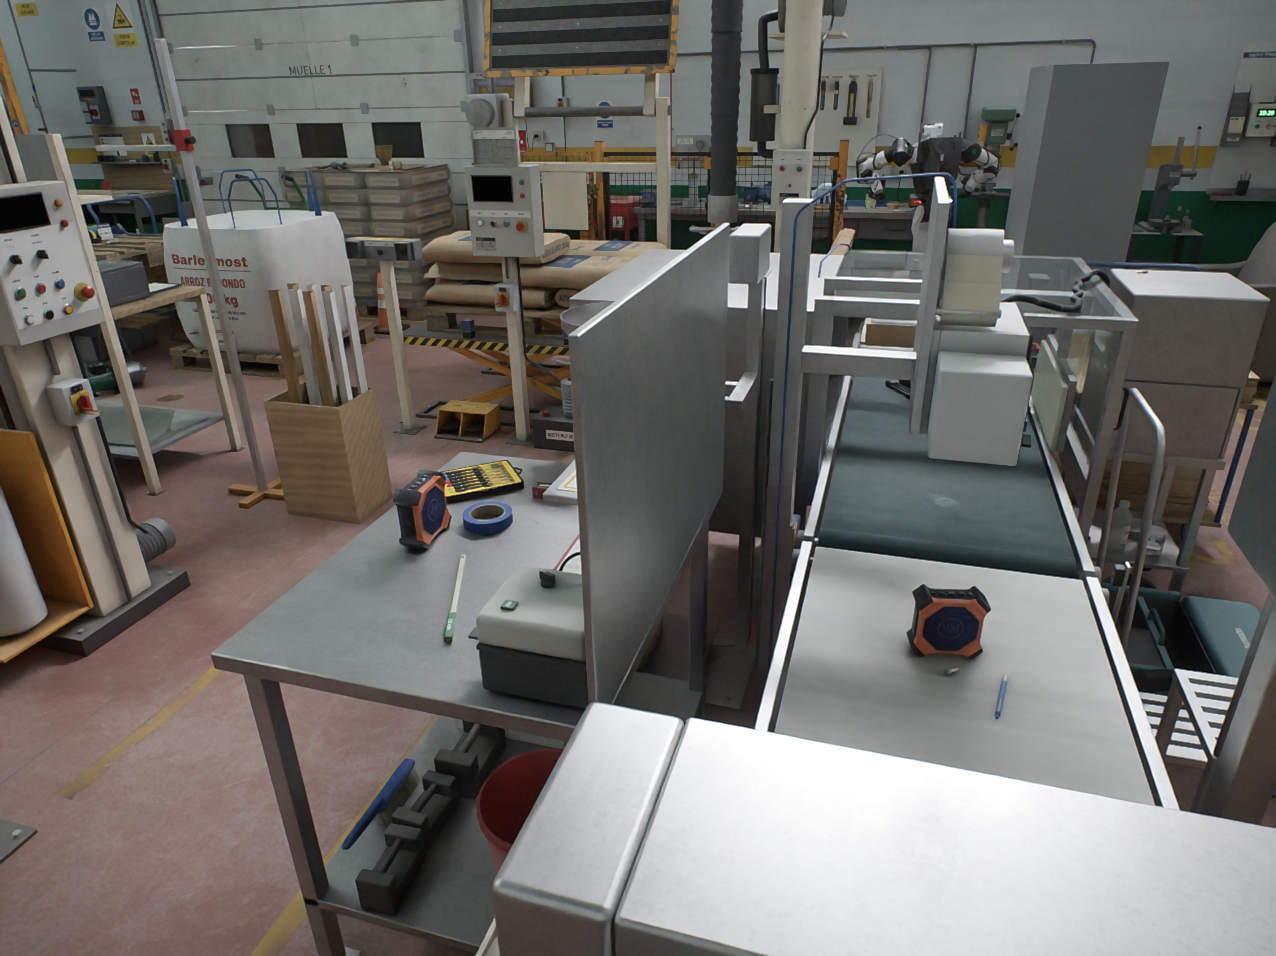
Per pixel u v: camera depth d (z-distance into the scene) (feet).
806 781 2.702
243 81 25.362
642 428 4.385
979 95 20.094
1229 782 4.278
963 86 20.116
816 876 2.377
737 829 2.533
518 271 13.859
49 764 7.961
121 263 12.897
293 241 18.302
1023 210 13.595
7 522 8.717
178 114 10.874
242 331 18.588
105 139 27.842
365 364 19.553
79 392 8.921
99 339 19.684
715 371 6.079
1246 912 2.248
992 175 18.136
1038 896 2.305
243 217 18.838
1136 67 11.835
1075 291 7.904
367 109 24.547
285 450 12.117
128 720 8.503
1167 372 8.638
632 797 2.656
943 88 20.254
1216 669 7.968
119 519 9.850
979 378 5.024
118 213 29.003
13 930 6.373
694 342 5.330
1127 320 7.139
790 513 6.708
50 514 9.122
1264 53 18.188
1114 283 9.235
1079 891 2.317
